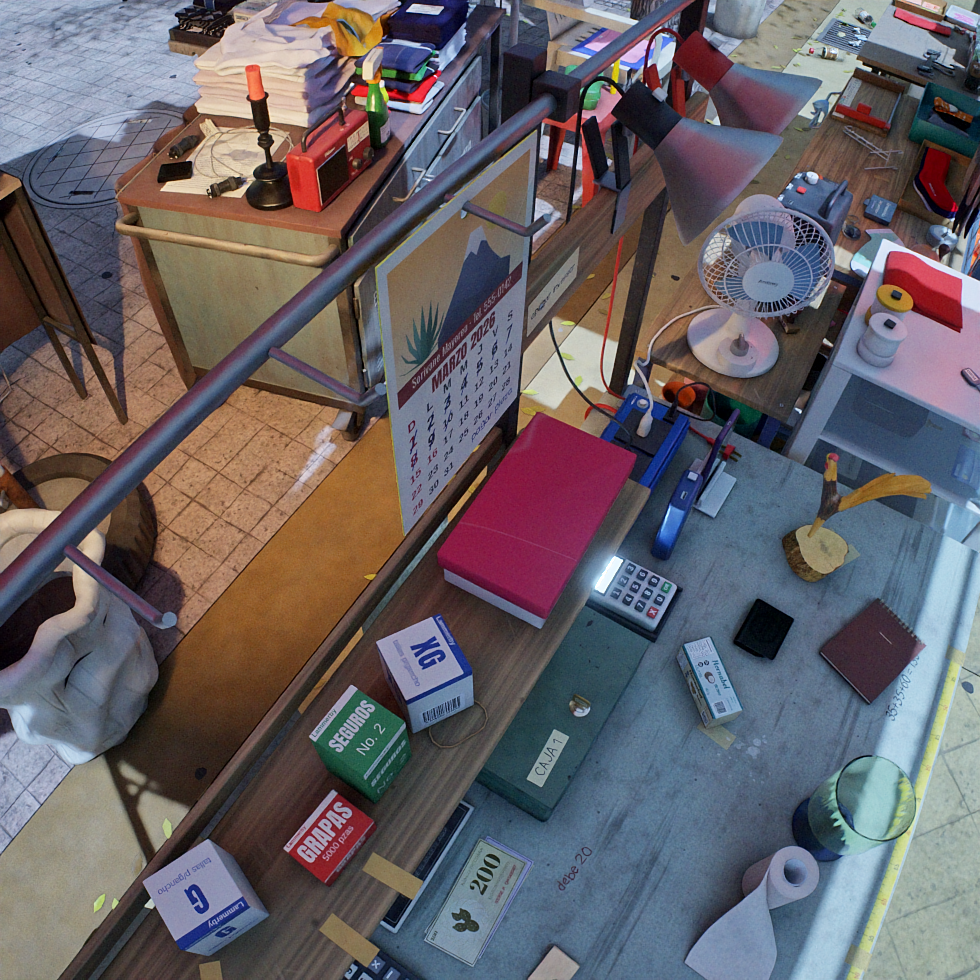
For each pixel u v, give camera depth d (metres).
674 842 0.921
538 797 0.871
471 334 0.567
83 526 0.326
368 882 0.623
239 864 0.628
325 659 0.718
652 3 3.115
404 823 0.654
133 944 0.582
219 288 1.879
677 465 1.263
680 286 1.464
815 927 0.855
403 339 0.480
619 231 0.836
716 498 1.216
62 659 1.357
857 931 0.849
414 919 0.866
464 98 2.174
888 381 1.125
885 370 1.139
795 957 0.835
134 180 1.742
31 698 1.362
